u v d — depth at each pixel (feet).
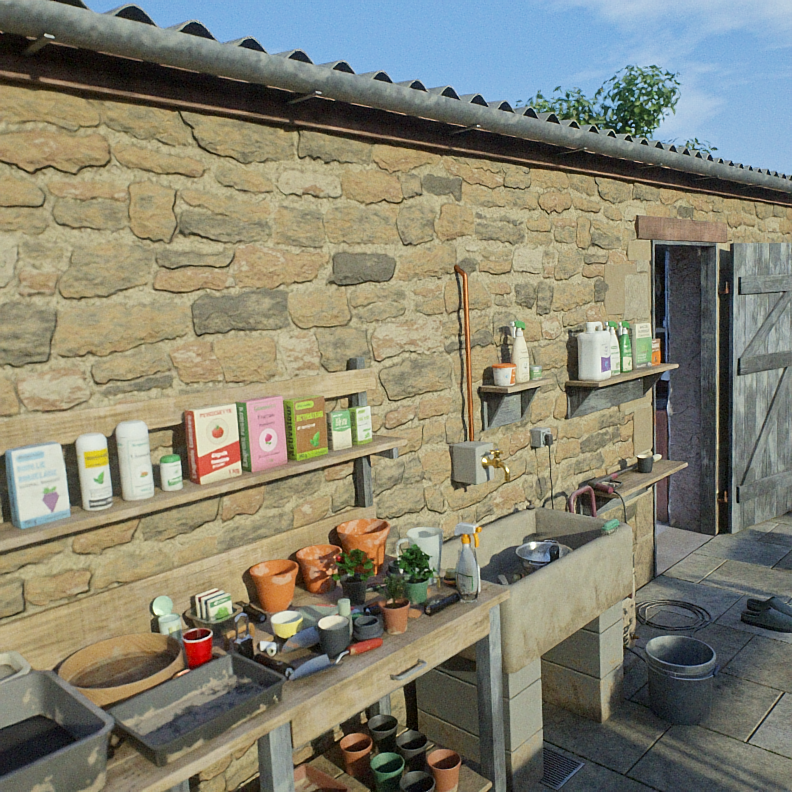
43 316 6.208
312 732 5.942
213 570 7.393
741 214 17.700
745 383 17.097
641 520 14.563
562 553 10.403
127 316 6.745
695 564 15.730
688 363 17.392
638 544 14.529
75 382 6.451
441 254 9.835
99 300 6.584
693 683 9.912
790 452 18.475
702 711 10.028
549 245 11.788
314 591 7.890
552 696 10.681
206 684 6.044
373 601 7.610
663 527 18.229
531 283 11.465
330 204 8.459
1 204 5.942
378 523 8.635
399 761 7.906
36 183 6.149
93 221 6.489
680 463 14.058
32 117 6.080
